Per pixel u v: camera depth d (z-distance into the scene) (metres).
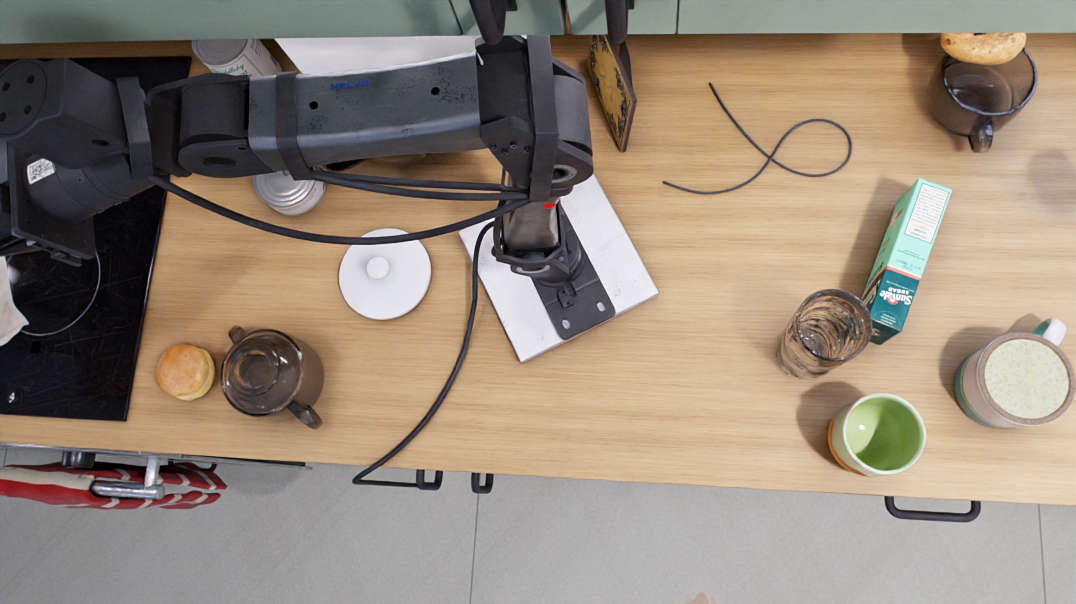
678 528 1.804
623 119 1.001
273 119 0.595
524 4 0.524
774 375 0.978
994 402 0.863
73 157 0.584
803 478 0.946
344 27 0.563
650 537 1.806
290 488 1.926
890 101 1.044
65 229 0.660
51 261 1.123
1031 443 0.926
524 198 0.684
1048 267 0.971
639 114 1.080
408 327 1.046
